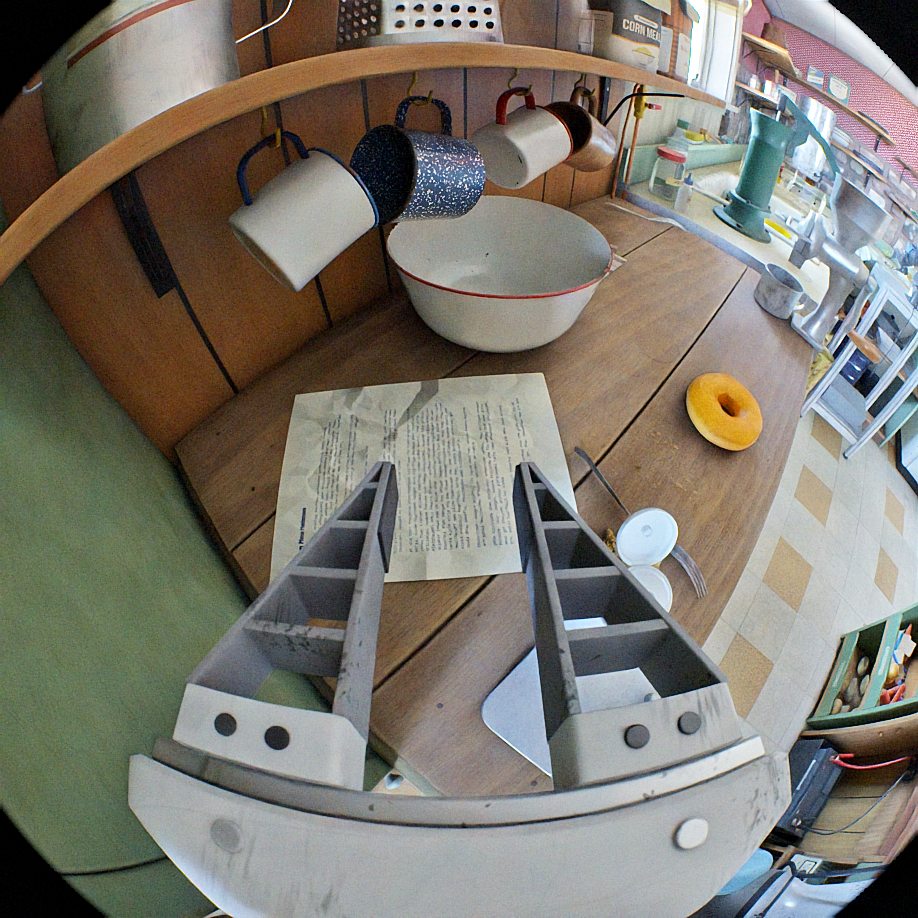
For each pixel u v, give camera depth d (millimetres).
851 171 941
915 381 864
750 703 926
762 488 367
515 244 494
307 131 284
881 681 576
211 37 70
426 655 295
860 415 1265
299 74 103
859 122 621
